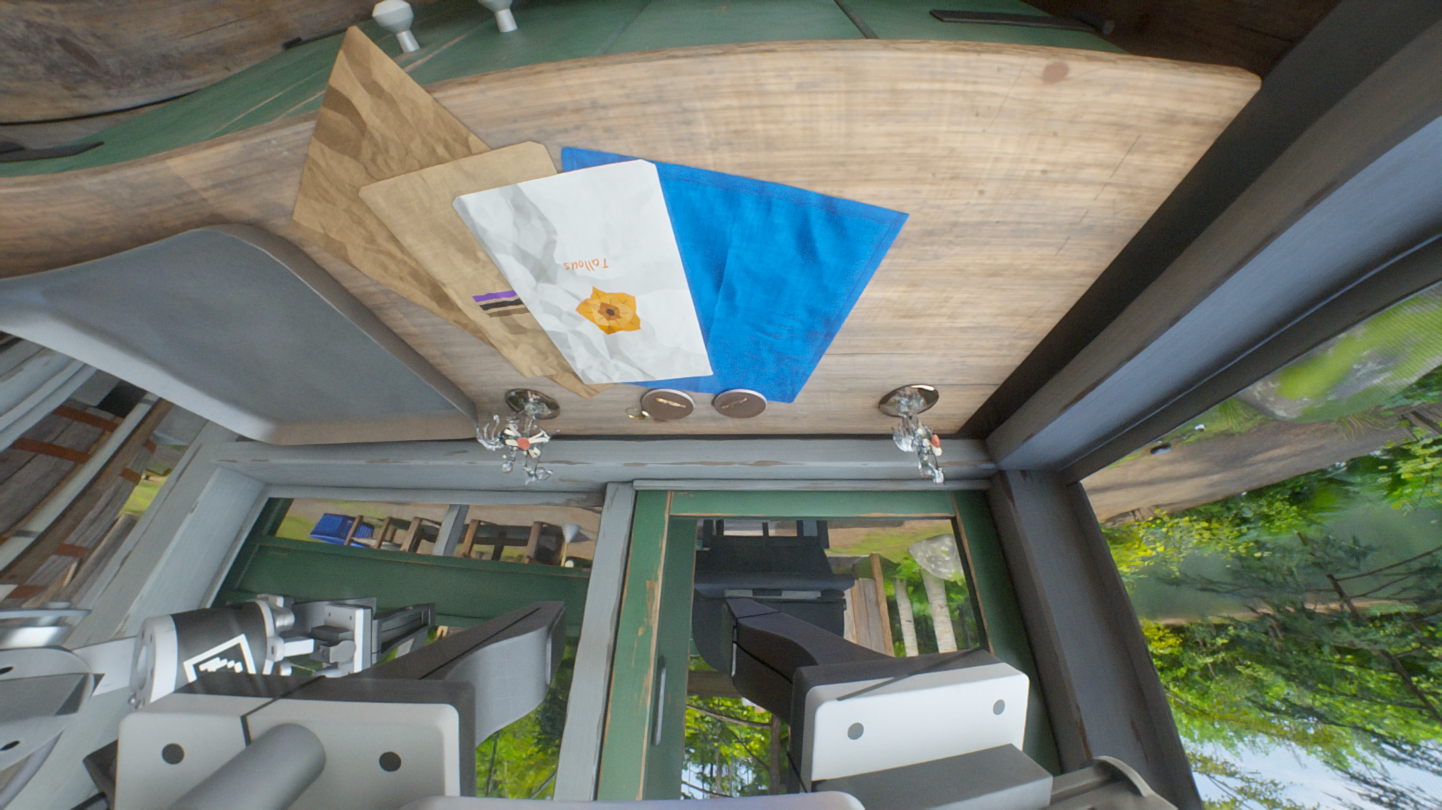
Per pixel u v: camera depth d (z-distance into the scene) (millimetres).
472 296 277
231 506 518
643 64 159
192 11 530
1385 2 142
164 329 299
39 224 204
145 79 604
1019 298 268
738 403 393
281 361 347
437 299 280
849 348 324
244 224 216
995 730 61
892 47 152
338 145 180
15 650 128
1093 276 246
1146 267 272
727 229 230
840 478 466
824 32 202
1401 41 139
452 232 230
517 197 210
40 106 637
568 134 184
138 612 401
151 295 262
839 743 55
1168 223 251
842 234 231
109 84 608
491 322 301
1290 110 172
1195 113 155
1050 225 217
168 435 1274
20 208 195
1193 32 242
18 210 196
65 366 752
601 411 425
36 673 131
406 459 466
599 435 519
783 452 443
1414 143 123
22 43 564
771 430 454
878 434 496
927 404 391
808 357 335
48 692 132
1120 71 147
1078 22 213
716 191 210
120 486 1146
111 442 1013
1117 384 282
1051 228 218
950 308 280
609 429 462
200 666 173
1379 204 143
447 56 247
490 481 510
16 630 132
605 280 261
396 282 264
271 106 245
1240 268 183
